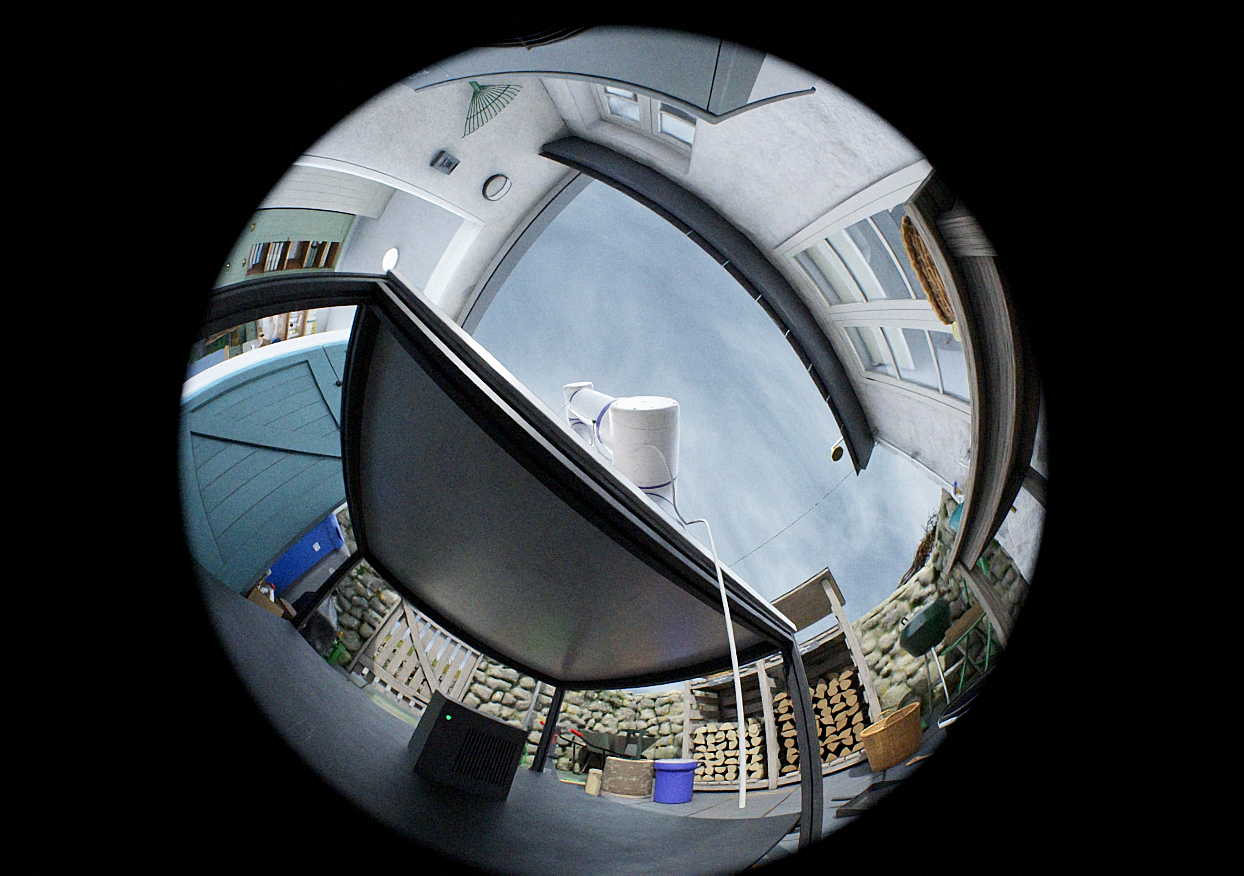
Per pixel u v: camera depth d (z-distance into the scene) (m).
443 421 0.339
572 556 0.422
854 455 1.225
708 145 0.374
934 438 0.501
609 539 0.387
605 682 0.806
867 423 1.158
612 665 0.698
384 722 0.216
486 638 0.818
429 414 0.338
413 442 0.371
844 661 0.951
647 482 0.512
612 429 0.513
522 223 1.212
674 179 0.741
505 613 0.611
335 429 0.591
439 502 0.429
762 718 0.982
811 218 0.427
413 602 0.769
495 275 1.428
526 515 0.394
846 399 1.081
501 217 1.029
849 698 0.522
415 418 0.346
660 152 0.603
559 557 0.429
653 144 0.573
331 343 0.635
